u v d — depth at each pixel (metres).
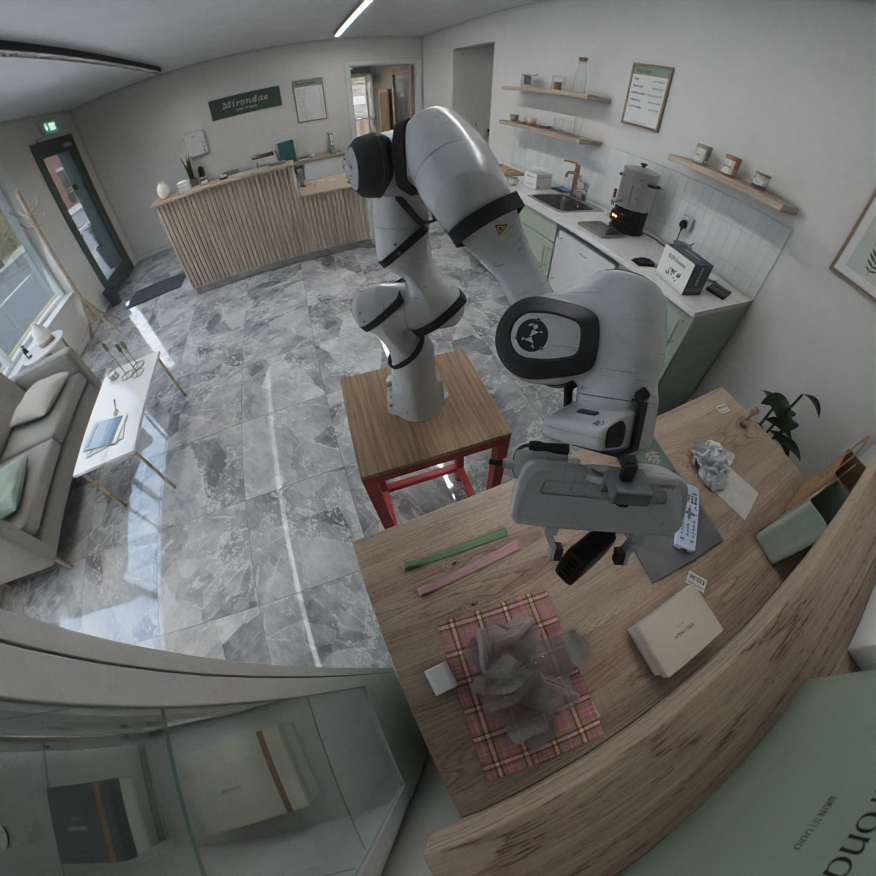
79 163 2.288
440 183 0.346
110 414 1.487
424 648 0.609
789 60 0.775
